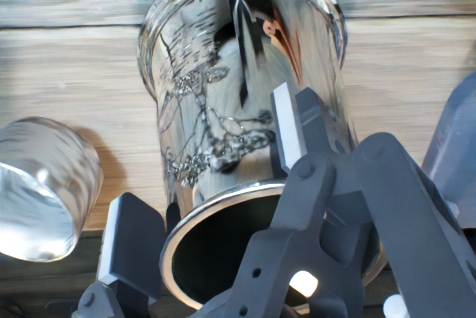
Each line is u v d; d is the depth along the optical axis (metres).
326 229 0.151
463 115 0.298
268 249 0.126
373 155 0.126
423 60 0.289
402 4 0.264
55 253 0.286
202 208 0.167
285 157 0.150
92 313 0.169
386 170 0.122
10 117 0.291
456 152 0.319
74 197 0.264
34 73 0.273
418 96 0.306
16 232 0.299
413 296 0.101
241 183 0.170
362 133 0.323
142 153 0.319
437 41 0.281
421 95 0.306
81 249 1.850
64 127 0.280
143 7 0.253
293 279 0.136
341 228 0.148
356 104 0.307
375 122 0.318
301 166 0.140
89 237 1.811
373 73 0.292
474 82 0.290
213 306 0.138
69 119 0.296
